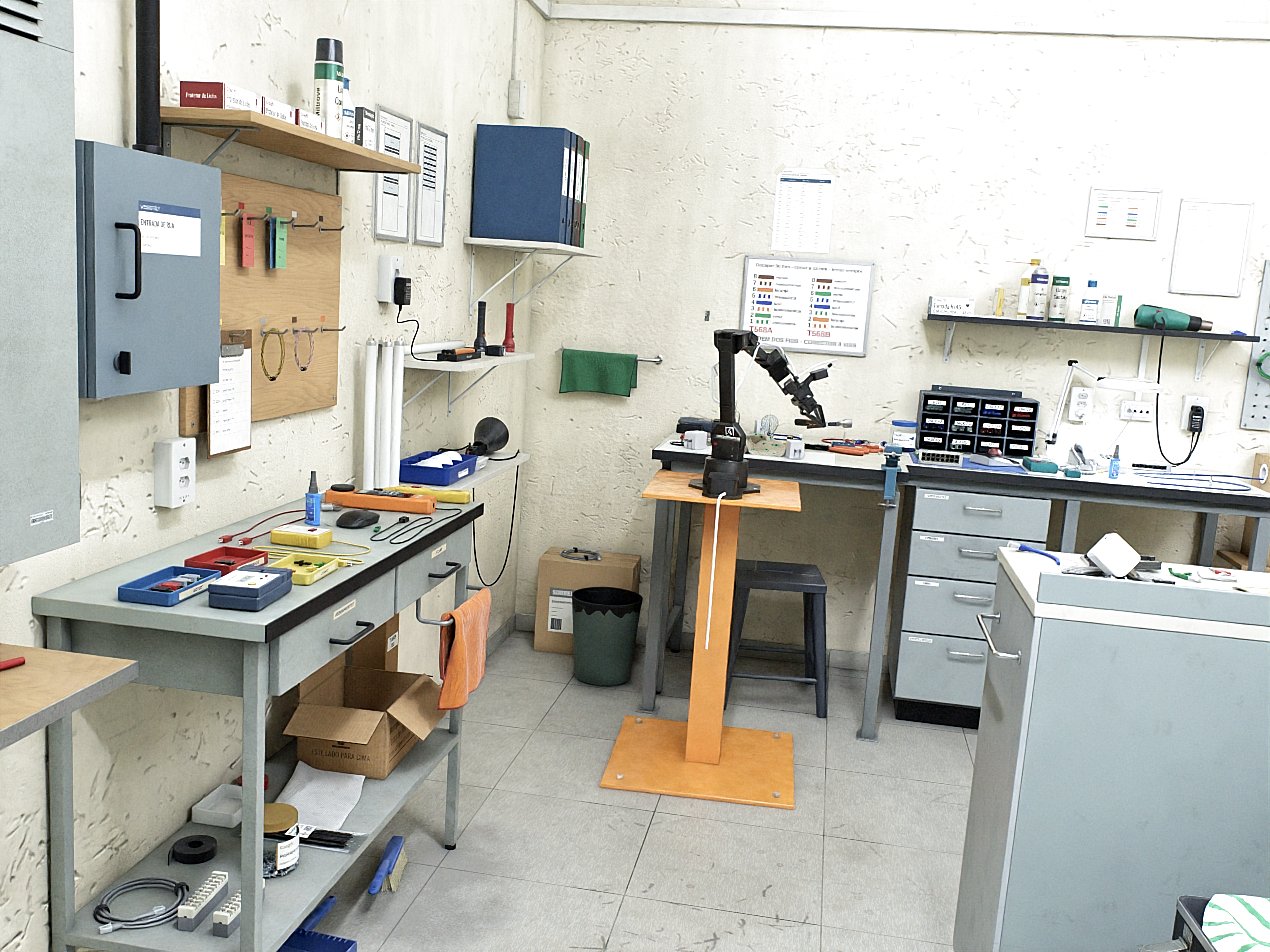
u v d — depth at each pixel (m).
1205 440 4.082
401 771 2.539
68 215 1.513
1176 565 2.239
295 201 2.429
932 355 4.199
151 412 2.012
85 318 1.639
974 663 3.771
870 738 3.718
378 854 2.775
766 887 2.743
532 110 4.197
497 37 3.716
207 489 2.219
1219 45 3.885
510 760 3.370
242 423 2.241
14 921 1.779
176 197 1.805
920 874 2.857
